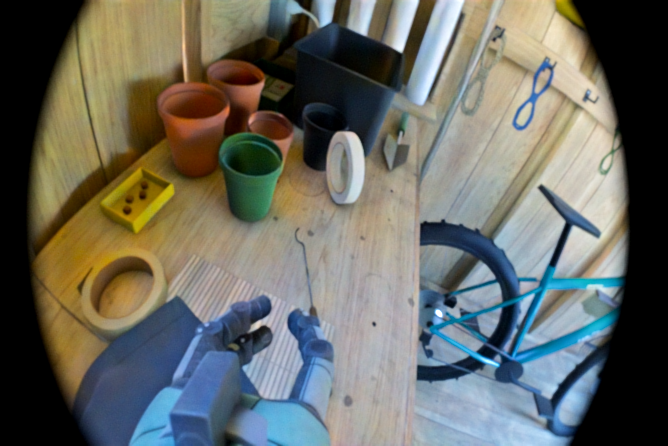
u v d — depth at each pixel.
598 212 1.133
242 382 0.292
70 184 0.382
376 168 0.656
